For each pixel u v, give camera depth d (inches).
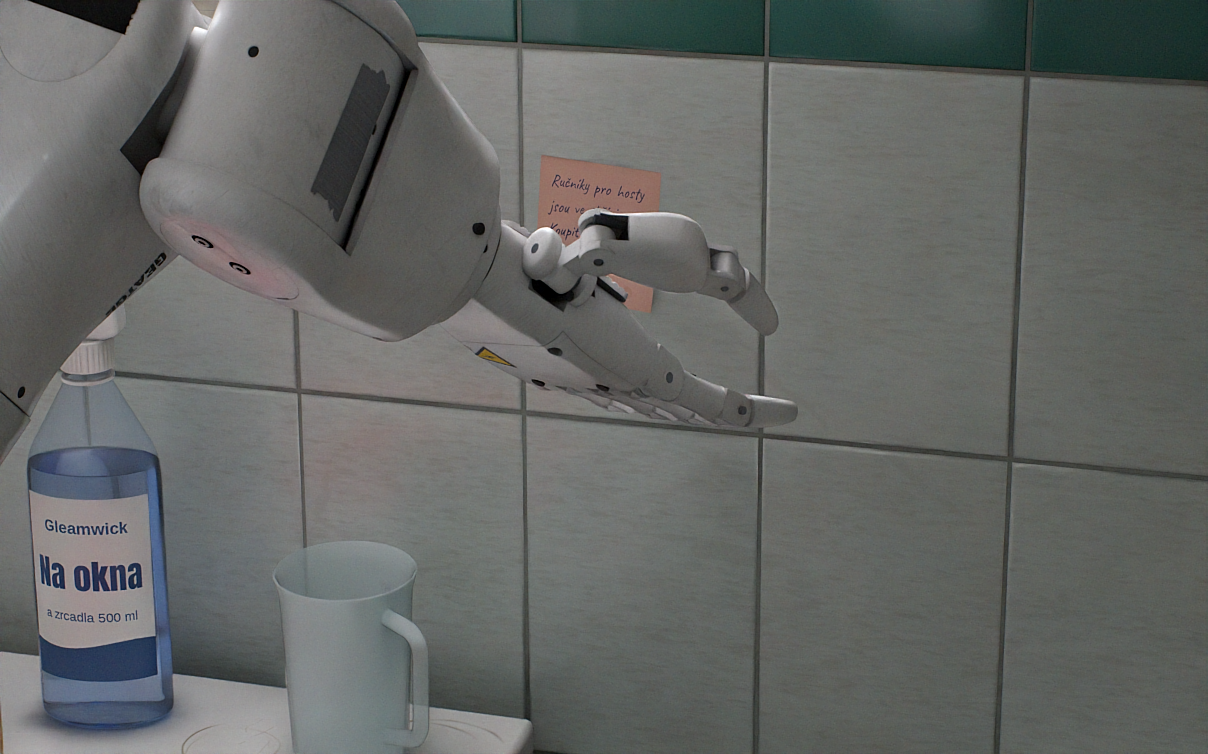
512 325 36.56
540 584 60.68
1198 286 54.35
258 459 61.91
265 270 33.91
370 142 34.29
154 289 61.43
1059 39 53.73
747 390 57.87
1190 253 54.20
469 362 59.62
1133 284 54.72
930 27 54.43
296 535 62.18
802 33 55.25
